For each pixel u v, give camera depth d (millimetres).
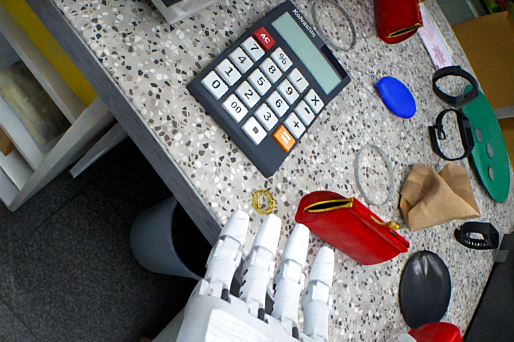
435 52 558
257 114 353
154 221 1091
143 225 1162
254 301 216
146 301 1291
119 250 1245
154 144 330
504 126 898
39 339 1125
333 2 428
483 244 566
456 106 546
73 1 280
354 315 443
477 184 616
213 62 334
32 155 669
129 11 305
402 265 490
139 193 1274
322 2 424
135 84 311
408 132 503
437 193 447
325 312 239
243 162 365
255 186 372
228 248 234
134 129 333
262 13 377
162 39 322
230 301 198
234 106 340
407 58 514
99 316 1215
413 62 522
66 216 1160
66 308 1164
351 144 440
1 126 648
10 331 1081
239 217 248
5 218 1070
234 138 353
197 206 356
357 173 436
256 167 369
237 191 362
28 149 665
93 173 1198
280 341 181
